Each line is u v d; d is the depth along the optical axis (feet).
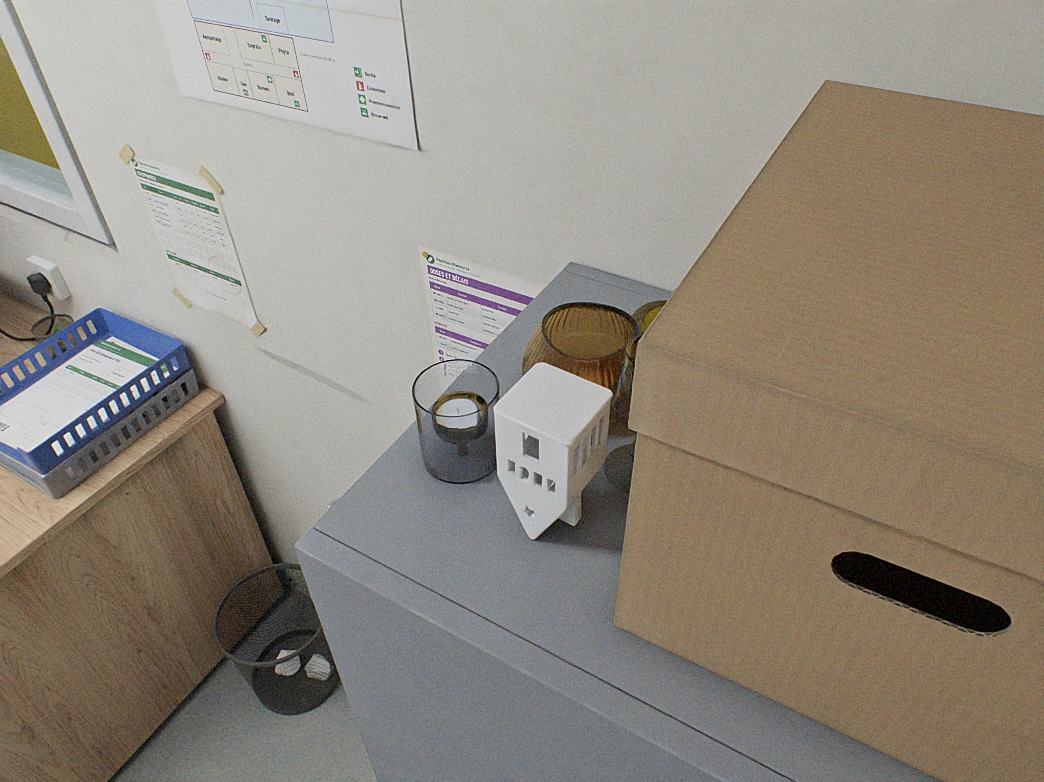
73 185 4.655
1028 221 1.471
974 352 1.180
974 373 1.144
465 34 2.631
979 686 1.312
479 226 3.127
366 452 4.730
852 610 1.353
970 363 1.161
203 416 5.170
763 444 1.205
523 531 1.990
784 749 1.570
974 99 1.978
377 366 4.109
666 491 1.407
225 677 6.285
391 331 3.859
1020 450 1.028
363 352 4.098
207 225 4.136
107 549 4.875
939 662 1.324
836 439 1.129
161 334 5.059
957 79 1.971
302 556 1.975
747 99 2.274
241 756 5.811
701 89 2.326
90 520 4.685
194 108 3.612
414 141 3.020
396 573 1.900
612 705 1.644
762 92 2.240
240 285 4.323
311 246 3.781
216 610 5.669
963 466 1.050
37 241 5.351
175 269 4.591
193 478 5.328
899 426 1.066
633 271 2.863
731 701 1.647
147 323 5.229
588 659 1.723
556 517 1.844
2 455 4.822
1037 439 1.043
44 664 4.745
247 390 5.057
